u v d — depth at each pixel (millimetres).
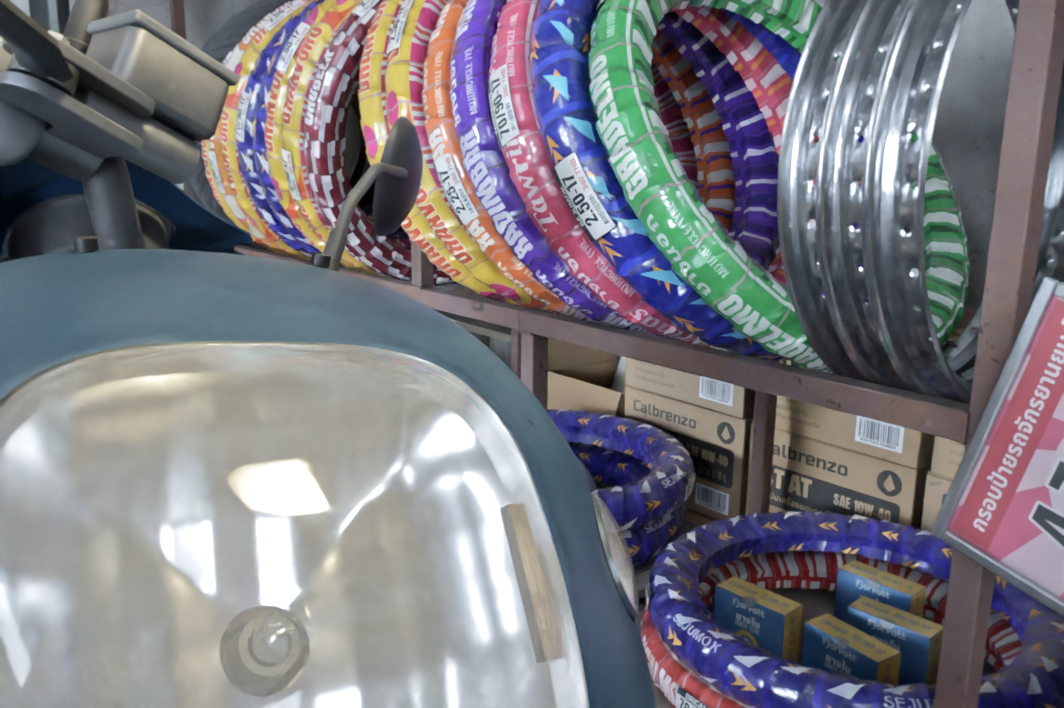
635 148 834
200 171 1830
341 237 683
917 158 689
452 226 1164
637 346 1050
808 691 1007
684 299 915
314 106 1366
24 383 288
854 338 799
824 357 852
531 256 1052
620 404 2034
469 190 1088
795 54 1201
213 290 359
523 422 394
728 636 1101
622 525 1520
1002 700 986
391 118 1159
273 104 1463
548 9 944
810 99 758
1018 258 698
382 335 377
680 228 825
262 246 1986
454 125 1058
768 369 903
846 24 764
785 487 1692
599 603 366
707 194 1374
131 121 403
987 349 726
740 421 1762
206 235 596
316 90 1362
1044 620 1157
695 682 1127
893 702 980
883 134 694
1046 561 689
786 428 1664
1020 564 705
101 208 438
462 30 1065
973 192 1715
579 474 418
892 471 1514
